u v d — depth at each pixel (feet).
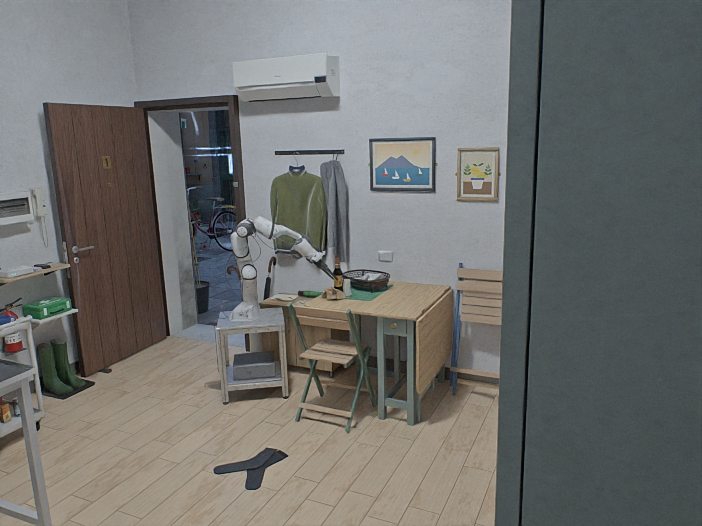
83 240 14.397
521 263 1.238
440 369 13.807
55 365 14.231
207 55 15.064
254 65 13.713
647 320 1.150
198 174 41.740
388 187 13.636
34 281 13.814
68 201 13.912
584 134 1.128
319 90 13.336
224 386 12.964
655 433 1.189
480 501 9.348
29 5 13.226
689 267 1.098
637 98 1.076
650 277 1.131
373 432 11.635
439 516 9.011
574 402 1.248
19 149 13.241
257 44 14.362
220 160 41.377
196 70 15.312
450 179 12.979
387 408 12.648
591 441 1.250
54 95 13.966
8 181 13.052
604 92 1.097
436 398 13.064
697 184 1.064
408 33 12.693
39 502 7.994
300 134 14.377
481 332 13.429
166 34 15.483
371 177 13.730
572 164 1.149
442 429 11.676
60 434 11.912
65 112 13.681
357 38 13.218
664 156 1.077
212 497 9.653
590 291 1.185
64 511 9.394
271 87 13.707
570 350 1.228
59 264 13.869
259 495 9.672
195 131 41.490
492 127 12.346
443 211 13.207
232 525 8.934
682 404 1.155
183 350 16.543
